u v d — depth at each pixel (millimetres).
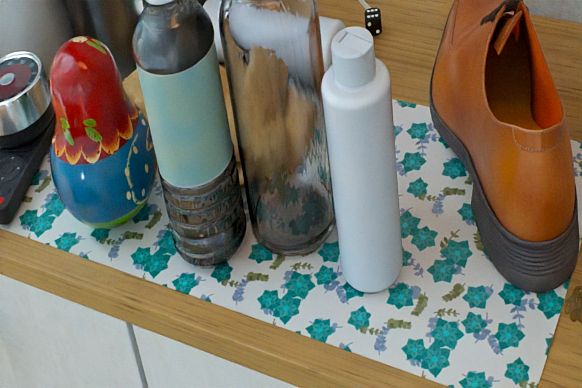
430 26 1008
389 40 1004
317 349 776
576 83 920
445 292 789
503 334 755
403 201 859
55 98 821
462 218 836
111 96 824
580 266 786
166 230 882
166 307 827
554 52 952
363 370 756
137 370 890
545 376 728
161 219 892
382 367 755
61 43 1037
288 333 790
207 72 755
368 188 742
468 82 843
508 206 759
